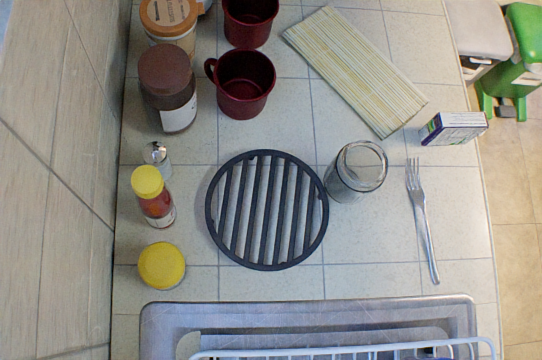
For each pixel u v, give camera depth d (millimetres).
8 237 289
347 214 656
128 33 750
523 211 1584
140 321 606
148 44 665
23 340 307
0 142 277
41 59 347
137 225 648
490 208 1587
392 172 675
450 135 647
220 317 609
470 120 625
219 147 685
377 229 649
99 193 559
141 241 642
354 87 709
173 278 569
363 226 650
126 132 691
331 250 640
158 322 607
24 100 316
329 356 600
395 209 658
